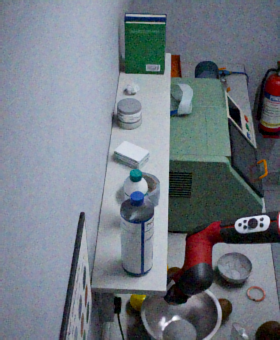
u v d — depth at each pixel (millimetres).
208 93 2459
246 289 2201
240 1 3108
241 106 3050
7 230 690
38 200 864
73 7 1120
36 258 862
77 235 1269
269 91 3294
